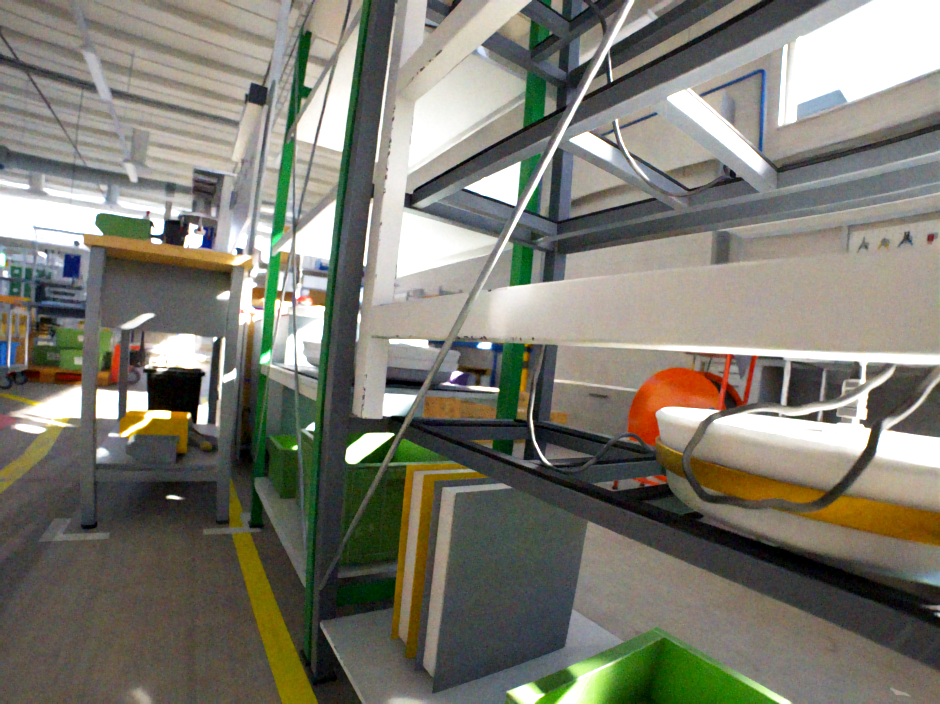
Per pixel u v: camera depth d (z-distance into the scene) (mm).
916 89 2536
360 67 751
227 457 1450
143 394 4209
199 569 1134
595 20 732
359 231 734
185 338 8364
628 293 300
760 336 222
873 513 218
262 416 1367
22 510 1286
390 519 944
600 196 4951
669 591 1263
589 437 765
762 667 890
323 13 1275
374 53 706
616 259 4632
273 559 1262
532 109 959
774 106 3269
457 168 645
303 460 1183
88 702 638
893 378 2513
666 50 4149
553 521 690
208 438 1782
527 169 970
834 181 455
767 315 219
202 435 1823
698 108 397
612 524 384
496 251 376
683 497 355
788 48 3231
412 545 712
